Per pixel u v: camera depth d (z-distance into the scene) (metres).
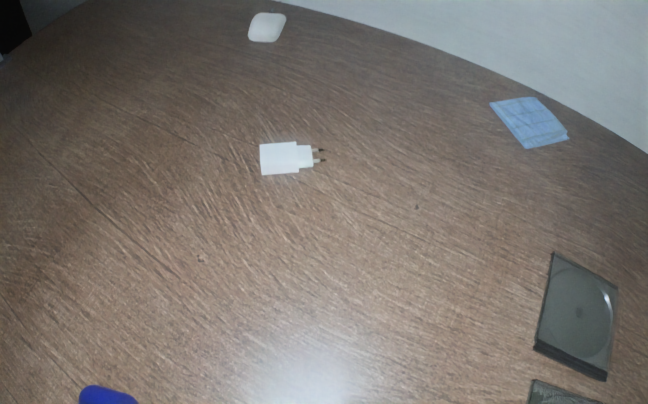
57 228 0.365
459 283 0.369
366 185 0.441
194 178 0.428
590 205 0.454
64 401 0.249
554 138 0.533
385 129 0.507
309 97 0.538
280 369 0.304
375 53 0.636
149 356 0.295
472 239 0.404
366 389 0.298
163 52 0.604
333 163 0.459
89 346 0.290
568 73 0.687
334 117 0.514
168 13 0.712
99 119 0.485
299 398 0.289
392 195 0.435
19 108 0.498
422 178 0.456
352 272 0.370
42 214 0.374
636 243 0.416
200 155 0.452
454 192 0.446
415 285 0.365
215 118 0.496
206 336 0.315
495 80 0.625
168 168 0.435
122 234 0.372
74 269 0.337
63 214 0.378
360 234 0.399
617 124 0.693
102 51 0.609
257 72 0.571
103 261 0.348
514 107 0.569
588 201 0.458
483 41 0.752
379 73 0.594
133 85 0.539
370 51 0.639
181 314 0.325
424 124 0.521
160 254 0.362
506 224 0.421
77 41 0.641
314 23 0.695
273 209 0.410
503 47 0.736
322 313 0.340
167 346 0.304
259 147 0.467
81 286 0.327
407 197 0.435
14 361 0.257
